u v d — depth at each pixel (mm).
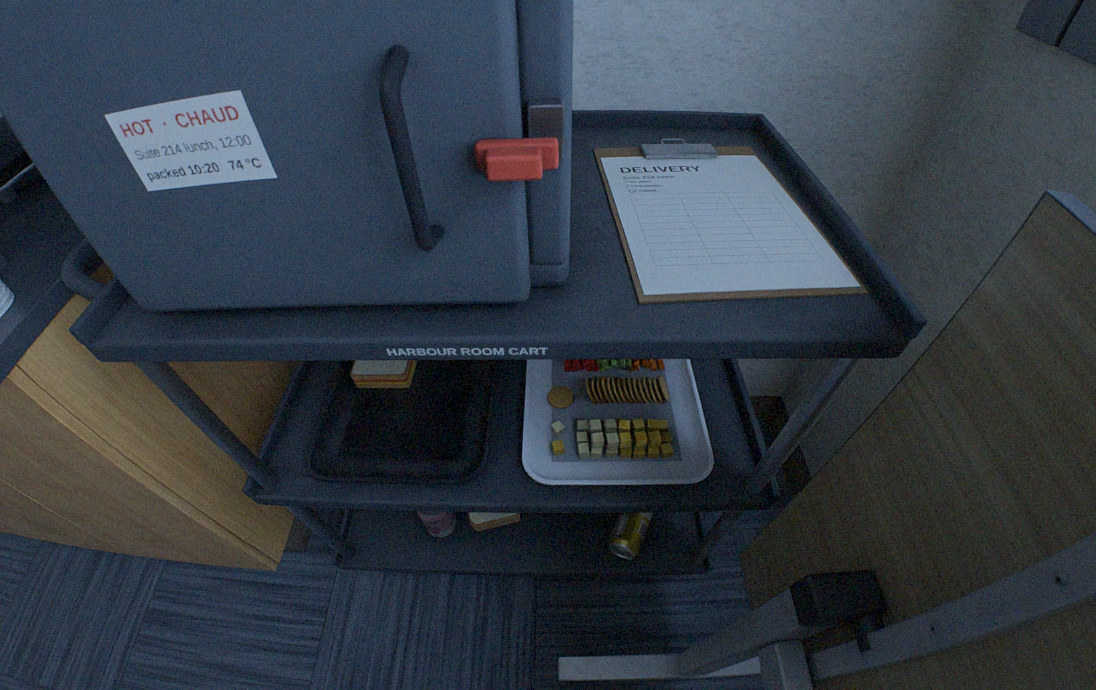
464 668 935
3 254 542
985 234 592
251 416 913
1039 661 227
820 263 434
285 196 306
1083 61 402
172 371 473
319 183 299
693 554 903
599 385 732
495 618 1003
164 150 274
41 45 211
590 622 994
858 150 724
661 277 421
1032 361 253
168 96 247
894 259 800
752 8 575
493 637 977
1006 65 513
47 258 520
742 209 500
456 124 270
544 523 979
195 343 389
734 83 656
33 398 462
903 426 380
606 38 616
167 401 688
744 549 732
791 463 1198
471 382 790
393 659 946
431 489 665
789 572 579
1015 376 267
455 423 735
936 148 673
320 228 327
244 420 890
